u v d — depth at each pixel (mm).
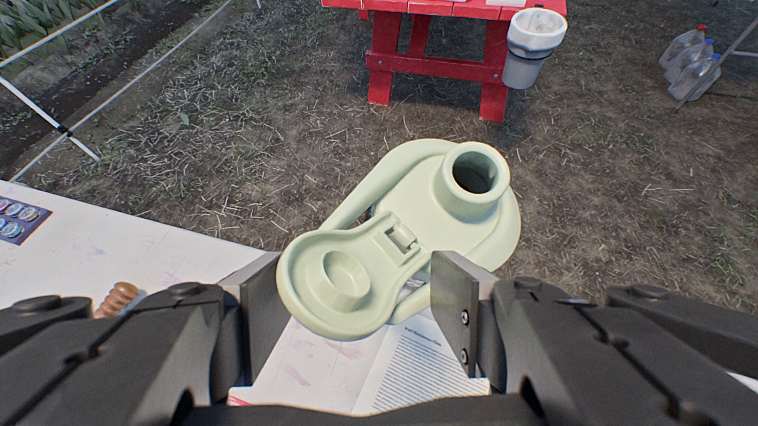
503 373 53
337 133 1831
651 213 1416
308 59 2307
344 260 88
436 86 2035
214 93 2134
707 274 1244
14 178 1456
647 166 1569
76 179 1748
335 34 2493
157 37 2589
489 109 1754
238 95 2099
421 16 1590
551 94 1926
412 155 126
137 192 1665
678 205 1432
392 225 110
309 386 451
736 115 1739
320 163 1707
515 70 1075
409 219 121
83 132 1874
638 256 1304
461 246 119
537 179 1562
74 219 648
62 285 564
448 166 113
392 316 95
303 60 2303
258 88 2136
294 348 481
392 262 106
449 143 135
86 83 2206
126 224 633
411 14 2502
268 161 1738
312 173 1669
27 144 1923
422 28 1596
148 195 1649
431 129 1809
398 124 1849
